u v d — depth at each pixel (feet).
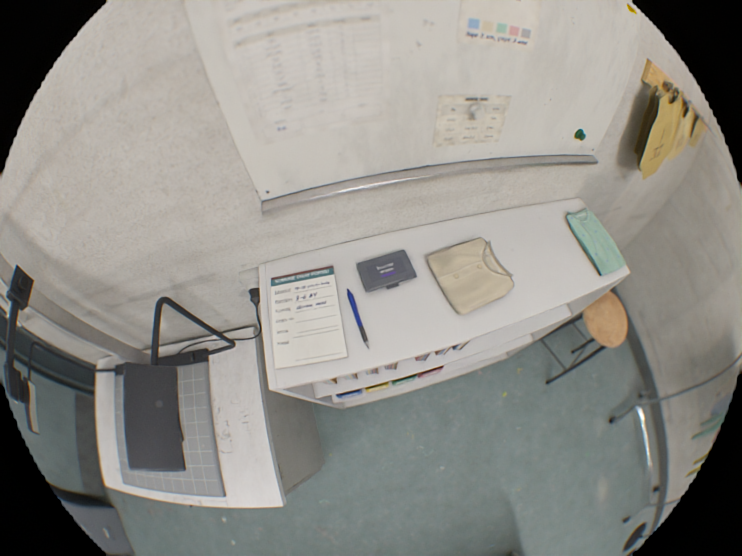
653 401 3.072
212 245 1.740
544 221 2.154
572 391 4.353
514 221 2.158
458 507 3.546
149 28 0.505
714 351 1.929
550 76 1.091
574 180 2.066
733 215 1.178
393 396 4.666
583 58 0.944
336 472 4.010
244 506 1.905
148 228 1.402
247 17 0.651
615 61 0.901
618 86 1.087
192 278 1.976
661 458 2.848
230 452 2.190
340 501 3.733
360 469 4.030
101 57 0.461
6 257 0.732
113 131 0.808
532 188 2.061
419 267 1.970
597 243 1.963
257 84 0.925
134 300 1.961
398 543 3.267
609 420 3.838
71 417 3.238
